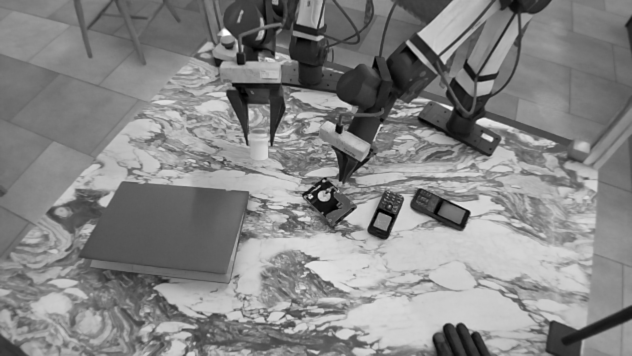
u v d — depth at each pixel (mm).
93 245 722
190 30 2373
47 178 1761
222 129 952
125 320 697
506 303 707
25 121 1969
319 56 921
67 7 2571
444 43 642
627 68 2178
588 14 2489
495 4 611
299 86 1025
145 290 729
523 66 2170
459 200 834
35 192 1718
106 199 843
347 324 692
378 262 758
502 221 804
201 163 895
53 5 2594
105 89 2090
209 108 992
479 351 649
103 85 2109
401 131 943
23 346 666
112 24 2434
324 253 769
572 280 728
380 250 772
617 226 1591
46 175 1771
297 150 913
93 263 743
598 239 1559
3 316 696
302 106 992
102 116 1977
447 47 629
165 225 759
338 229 798
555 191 843
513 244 774
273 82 591
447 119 951
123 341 676
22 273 746
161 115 981
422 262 756
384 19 2417
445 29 634
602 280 1459
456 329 670
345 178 796
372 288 729
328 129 675
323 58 948
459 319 693
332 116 972
